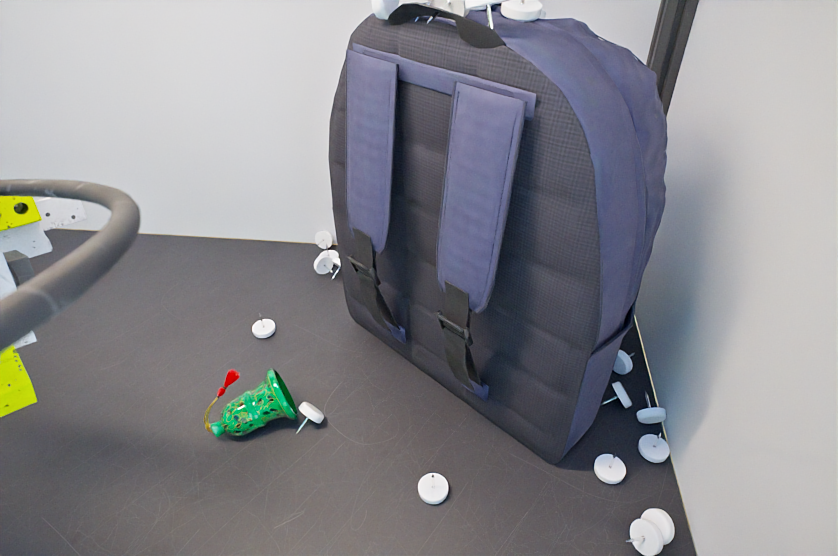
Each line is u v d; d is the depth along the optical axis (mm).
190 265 825
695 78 545
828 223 320
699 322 496
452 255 436
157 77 720
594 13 596
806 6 359
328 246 840
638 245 406
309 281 784
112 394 632
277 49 673
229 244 865
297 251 843
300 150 759
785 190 368
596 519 497
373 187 478
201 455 564
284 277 794
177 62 703
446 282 450
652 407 592
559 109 344
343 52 664
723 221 460
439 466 545
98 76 732
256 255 839
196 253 849
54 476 551
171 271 814
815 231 332
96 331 717
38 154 829
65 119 782
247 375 648
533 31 368
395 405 606
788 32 378
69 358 680
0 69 747
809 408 327
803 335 337
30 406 623
